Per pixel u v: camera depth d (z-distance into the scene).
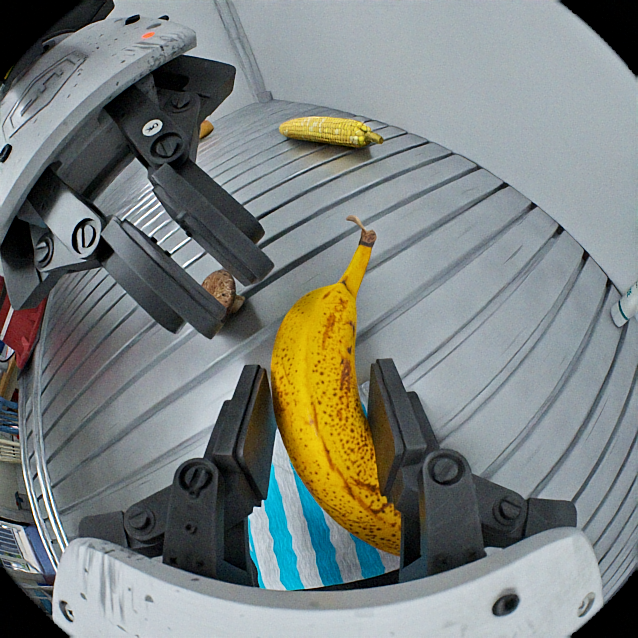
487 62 0.119
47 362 0.279
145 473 0.177
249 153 0.378
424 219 0.227
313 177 0.293
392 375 0.076
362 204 0.251
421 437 0.054
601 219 0.128
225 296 0.190
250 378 0.079
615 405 0.101
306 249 0.236
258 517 0.122
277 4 0.202
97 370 0.232
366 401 0.161
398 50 0.195
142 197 0.427
